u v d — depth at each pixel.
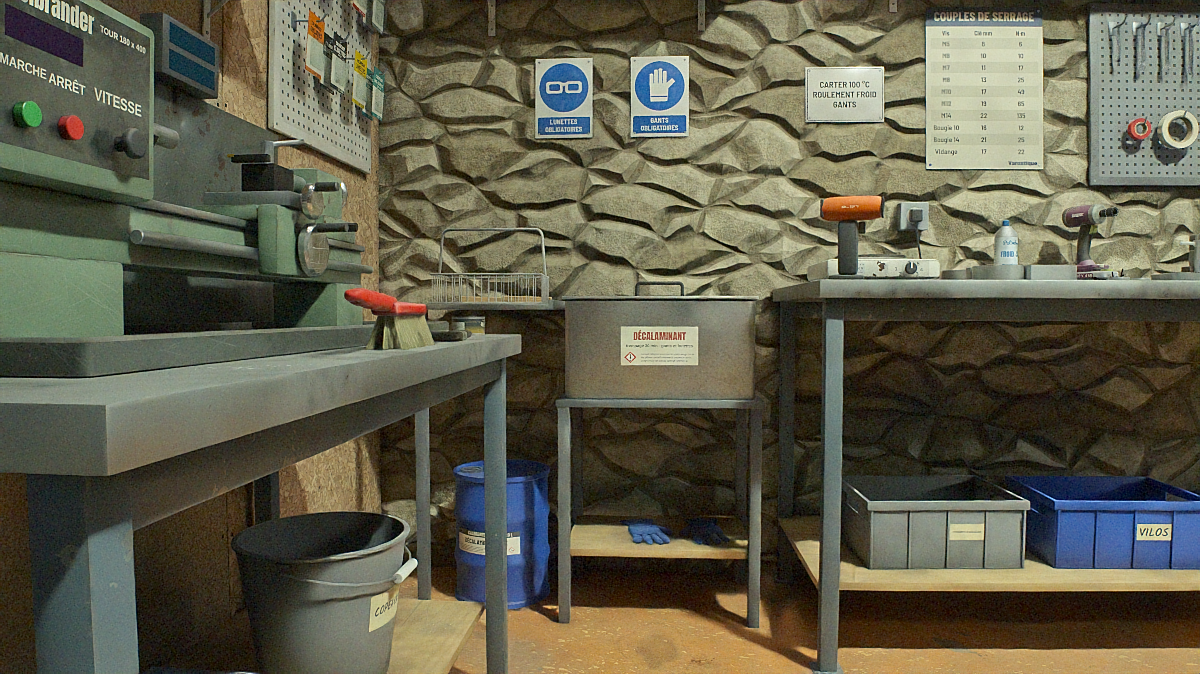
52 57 0.646
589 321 2.004
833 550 1.711
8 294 0.628
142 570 1.299
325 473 2.051
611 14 2.376
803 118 2.345
